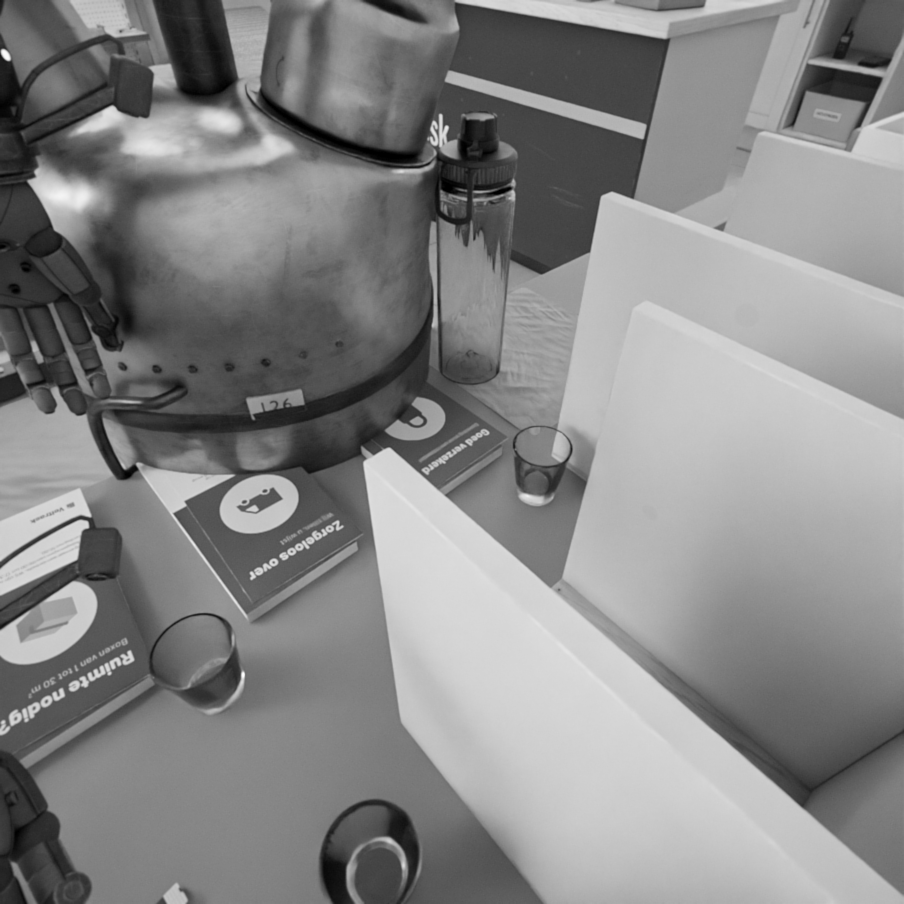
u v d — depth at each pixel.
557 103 1.944
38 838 0.233
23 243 0.334
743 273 0.336
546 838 0.252
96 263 0.389
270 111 0.418
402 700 0.345
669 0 1.654
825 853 0.123
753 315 0.344
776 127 3.367
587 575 0.424
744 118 2.168
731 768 0.135
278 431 0.491
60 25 0.405
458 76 2.211
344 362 0.477
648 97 1.710
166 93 0.456
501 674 0.200
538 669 0.175
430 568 0.204
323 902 0.314
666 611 0.373
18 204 0.317
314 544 0.468
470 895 0.317
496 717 0.226
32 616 0.420
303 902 0.314
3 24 0.378
